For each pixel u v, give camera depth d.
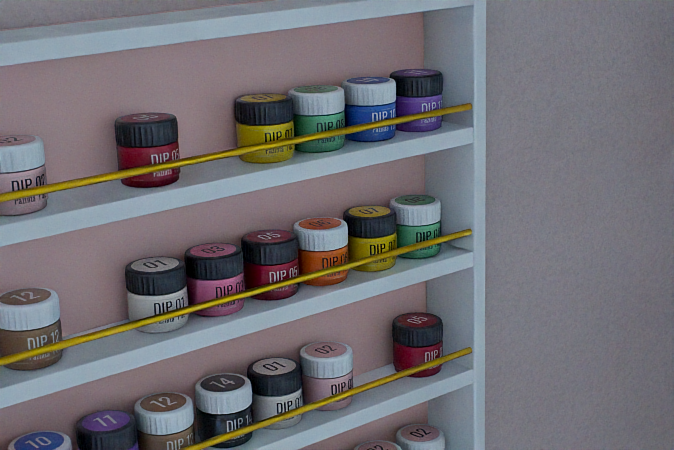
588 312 1.327
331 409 1.048
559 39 1.214
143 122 0.886
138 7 0.921
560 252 1.279
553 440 1.334
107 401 0.962
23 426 0.921
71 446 0.905
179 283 0.924
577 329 1.321
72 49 0.817
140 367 0.975
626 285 1.359
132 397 0.976
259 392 1.010
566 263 1.288
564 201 1.267
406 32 1.077
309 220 1.034
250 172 0.932
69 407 0.942
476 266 1.100
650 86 1.316
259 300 0.990
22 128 0.874
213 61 0.961
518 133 1.204
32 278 0.902
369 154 0.999
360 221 1.037
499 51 1.166
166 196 0.887
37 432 0.917
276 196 1.025
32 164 0.831
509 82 1.182
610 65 1.269
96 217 0.856
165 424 0.944
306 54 1.015
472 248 1.096
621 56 1.277
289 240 0.982
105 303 0.944
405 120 1.017
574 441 1.357
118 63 0.910
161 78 0.935
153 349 0.907
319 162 0.968
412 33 1.082
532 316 1.271
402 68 1.083
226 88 0.973
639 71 1.300
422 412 1.185
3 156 0.821
